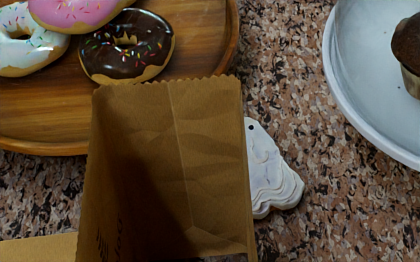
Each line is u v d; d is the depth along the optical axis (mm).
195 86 538
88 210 480
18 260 656
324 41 724
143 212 628
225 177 607
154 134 566
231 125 569
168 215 632
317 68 829
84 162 746
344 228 691
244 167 508
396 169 736
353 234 687
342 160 744
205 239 658
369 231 689
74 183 729
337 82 697
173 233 648
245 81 817
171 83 534
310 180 728
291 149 754
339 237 685
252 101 798
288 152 751
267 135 752
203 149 582
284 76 822
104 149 546
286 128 772
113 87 533
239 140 579
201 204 626
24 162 747
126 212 616
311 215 701
